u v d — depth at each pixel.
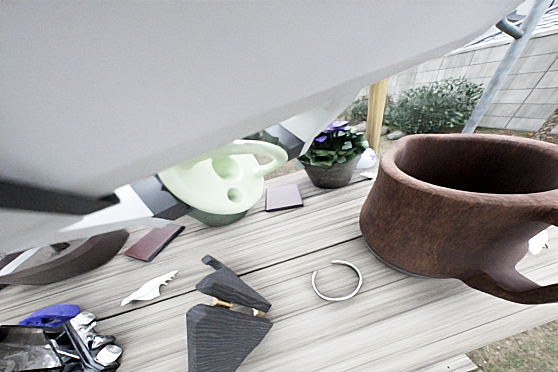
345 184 0.369
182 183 0.054
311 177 0.367
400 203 0.127
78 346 0.187
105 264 0.332
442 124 2.617
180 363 0.174
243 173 0.081
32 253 0.349
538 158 0.114
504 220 0.093
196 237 0.339
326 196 0.357
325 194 0.364
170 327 0.206
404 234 0.141
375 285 0.195
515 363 0.690
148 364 0.180
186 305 0.225
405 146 0.156
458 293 0.172
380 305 0.178
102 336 0.199
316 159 0.302
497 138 0.129
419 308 0.169
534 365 0.676
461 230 0.109
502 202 0.086
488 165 0.143
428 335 0.151
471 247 0.118
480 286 0.129
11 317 0.274
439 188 0.101
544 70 1.807
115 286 0.279
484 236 0.107
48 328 0.200
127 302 0.231
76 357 0.182
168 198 0.054
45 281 0.308
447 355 0.139
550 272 0.169
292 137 0.071
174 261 0.297
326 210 0.320
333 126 0.280
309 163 0.310
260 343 0.173
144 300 0.245
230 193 0.079
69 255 0.283
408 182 0.112
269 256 0.261
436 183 0.186
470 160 0.150
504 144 0.127
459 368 0.532
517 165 0.126
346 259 0.229
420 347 0.146
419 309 0.168
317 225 0.293
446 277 0.153
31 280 0.295
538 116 1.988
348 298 0.189
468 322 0.153
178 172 0.054
